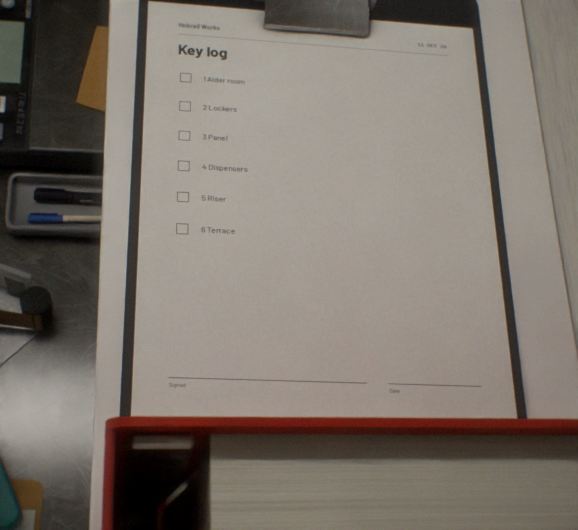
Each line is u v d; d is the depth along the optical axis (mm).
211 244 592
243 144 622
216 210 601
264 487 254
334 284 594
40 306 1115
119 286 577
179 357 562
